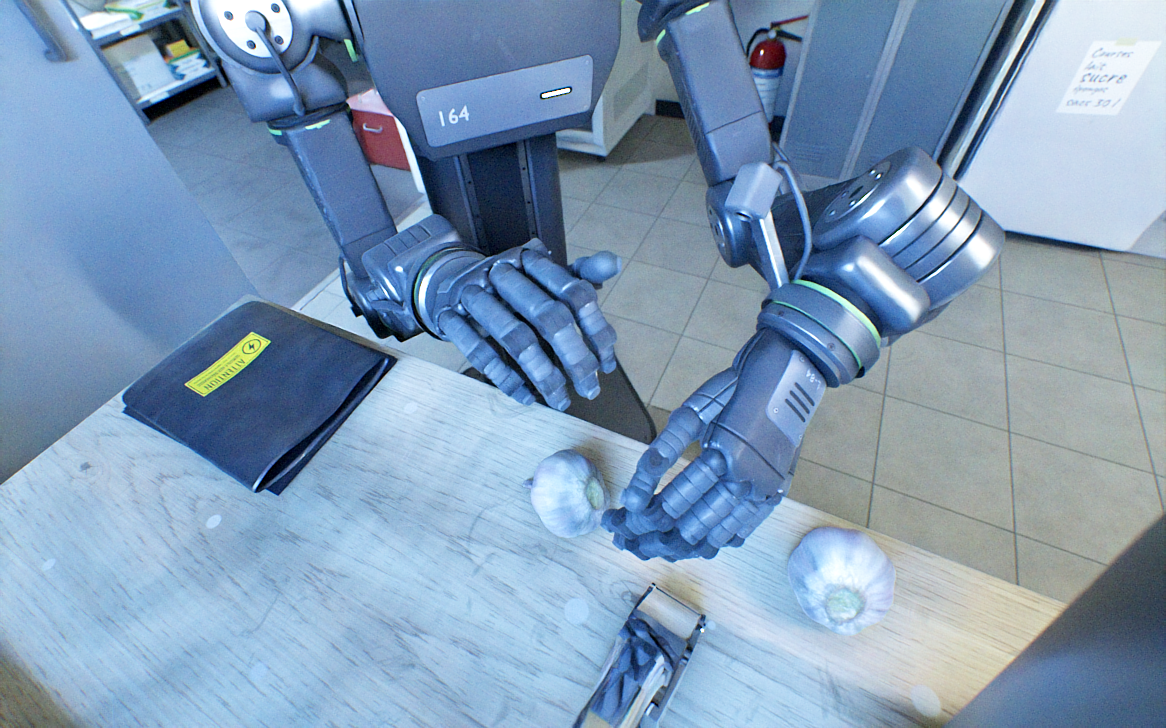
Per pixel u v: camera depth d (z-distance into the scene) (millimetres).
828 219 288
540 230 903
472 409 422
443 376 448
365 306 611
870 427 1387
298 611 327
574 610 315
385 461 395
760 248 281
